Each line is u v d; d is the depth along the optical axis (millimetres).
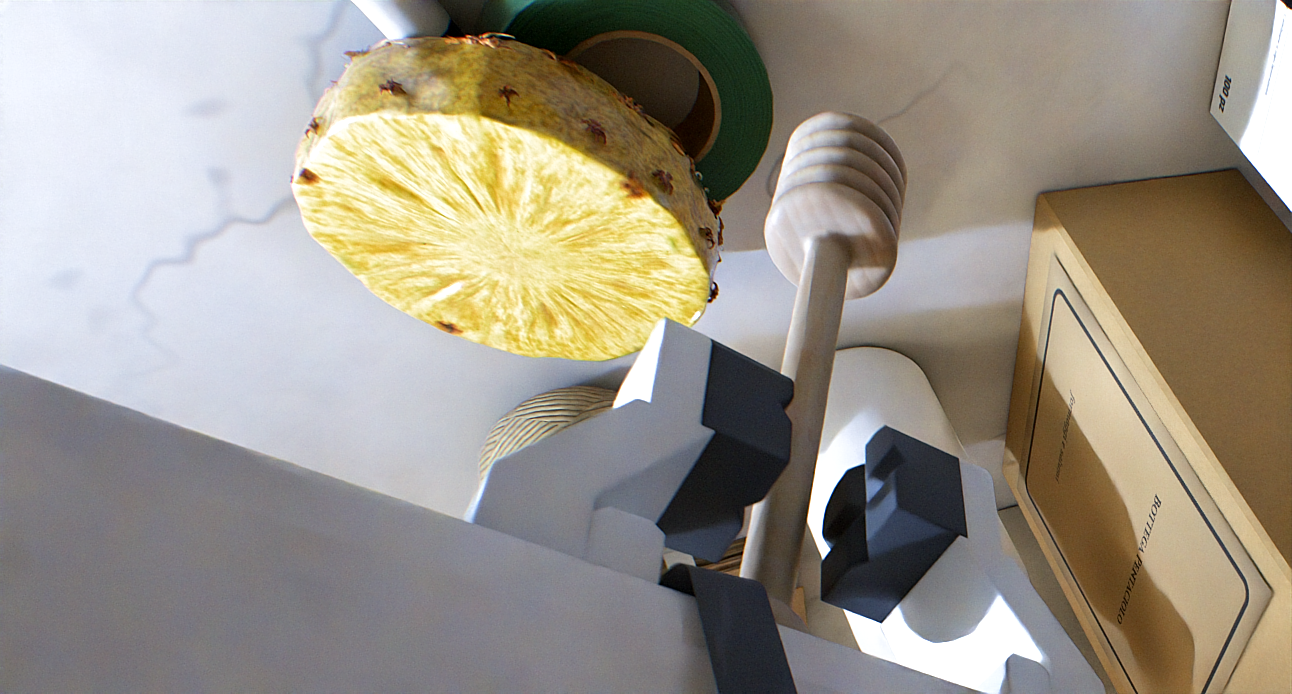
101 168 281
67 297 302
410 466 400
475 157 274
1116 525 447
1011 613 119
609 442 95
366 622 62
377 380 367
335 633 60
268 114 291
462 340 370
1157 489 404
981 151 405
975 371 498
